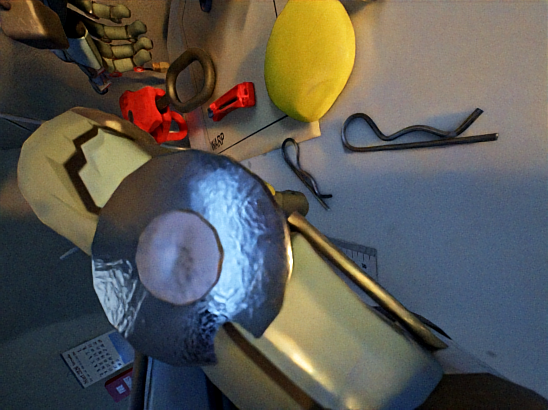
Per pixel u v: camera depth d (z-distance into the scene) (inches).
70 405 39.65
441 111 3.12
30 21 2.87
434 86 3.09
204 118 13.48
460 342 3.84
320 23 3.83
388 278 5.00
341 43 3.74
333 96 4.48
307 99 4.79
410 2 2.95
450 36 2.71
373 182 4.63
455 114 2.97
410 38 3.13
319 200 6.21
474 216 3.15
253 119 8.17
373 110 4.10
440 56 2.89
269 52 5.30
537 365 2.85
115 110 29.26
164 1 13.34
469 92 2.75
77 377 39.83
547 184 2.35
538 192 2.44
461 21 2.56
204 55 9.40
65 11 5.38
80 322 40.35
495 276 3.09
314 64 4.22
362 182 4.88
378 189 4.57
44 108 22.98
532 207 2.52
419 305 4.45
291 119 6.27
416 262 4.25
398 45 3.31
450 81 2.89
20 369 34.64
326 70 4.11
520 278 2.82
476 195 3.05
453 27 2.65
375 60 3.72
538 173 2.39
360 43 3.84
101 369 42.49
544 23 1.98
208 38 9.51
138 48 9.25
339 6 3.63
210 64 9.54
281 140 7.03
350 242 5.79
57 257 37.51
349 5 3.75
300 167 6.70
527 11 2.05
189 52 9.62
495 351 3.33
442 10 2.68
